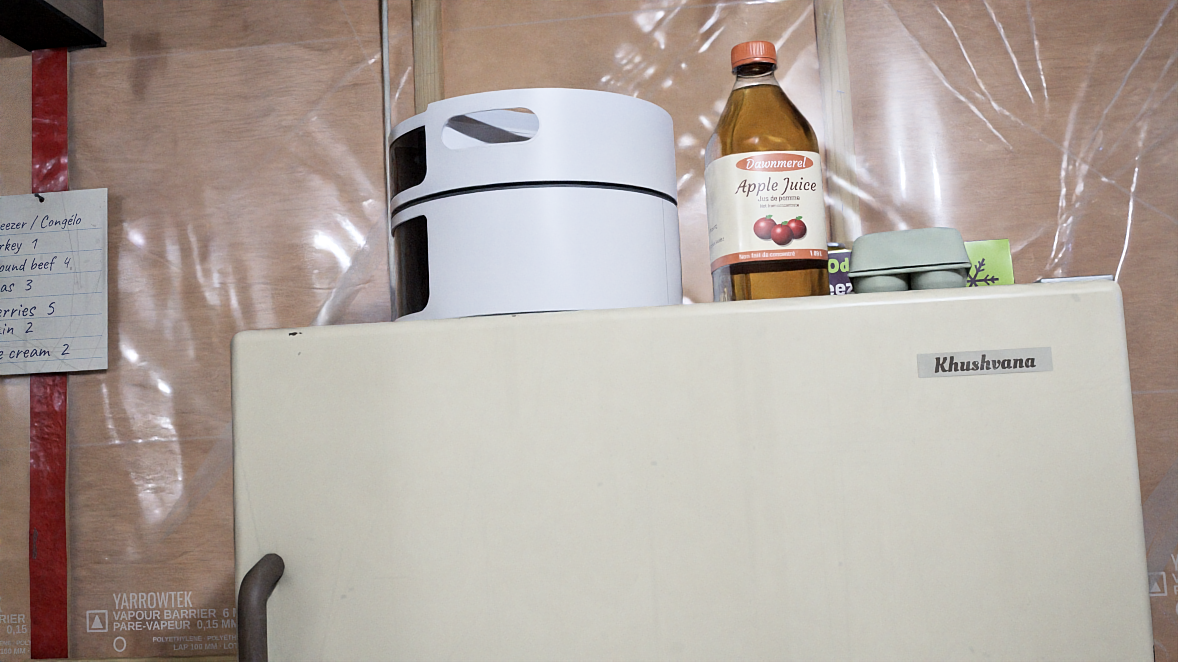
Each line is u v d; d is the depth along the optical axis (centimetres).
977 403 87.4
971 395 87.5
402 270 117.9
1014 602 85.8
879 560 87.1
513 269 109.3
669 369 90.1
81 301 175.3
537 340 91.4
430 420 91.7
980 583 86.2
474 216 110.6
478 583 90.1
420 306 114.3
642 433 89.9
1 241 177.7
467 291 110.3
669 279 117.2
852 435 88.2
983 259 119.7
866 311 89.0
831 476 88.1
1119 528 85.5
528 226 109.6
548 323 91.5
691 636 88.0
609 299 110.7
